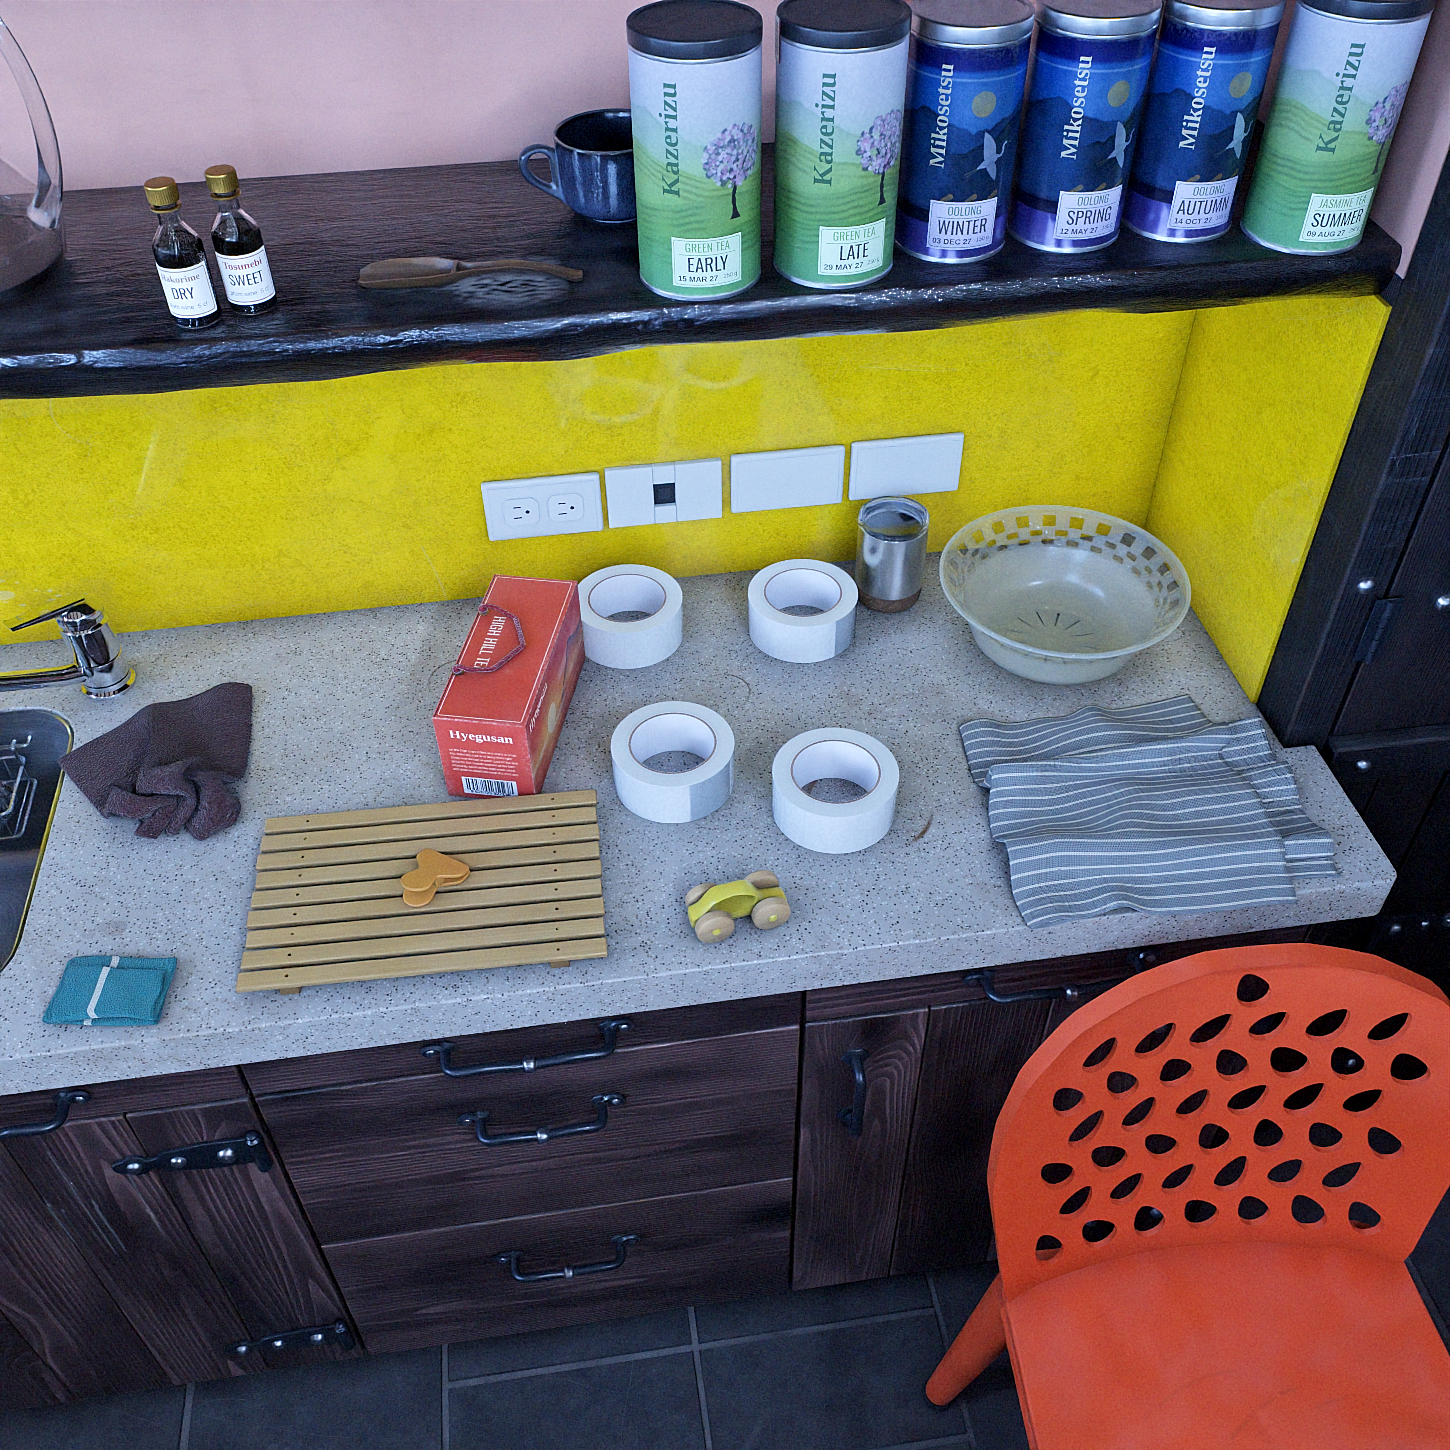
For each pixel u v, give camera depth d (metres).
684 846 1.259
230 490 1.387
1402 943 1.619
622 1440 1.616
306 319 1.008
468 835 1.247
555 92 1.181
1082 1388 1.236
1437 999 1.151
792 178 0.993
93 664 1.379
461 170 1.199
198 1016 1.132
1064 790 1.292
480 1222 1.436
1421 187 1.047
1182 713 1.375
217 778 1.273
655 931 1.190
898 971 1.205
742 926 1.193
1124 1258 1.321
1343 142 1.009
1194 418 1.442
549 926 1.172
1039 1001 1.307
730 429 1.425
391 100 1.166
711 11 0.946
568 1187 1.410
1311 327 1.205
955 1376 1.516
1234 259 1.065
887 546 1.430
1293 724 1.328
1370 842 1.255
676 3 0.959
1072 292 1.058
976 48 0.957
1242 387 1.336
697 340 1.044
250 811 1.295
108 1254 1.366
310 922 1.181
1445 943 1.633
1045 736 1.343
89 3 1.084
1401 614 1.248
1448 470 1.142
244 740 1.352
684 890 1.222
